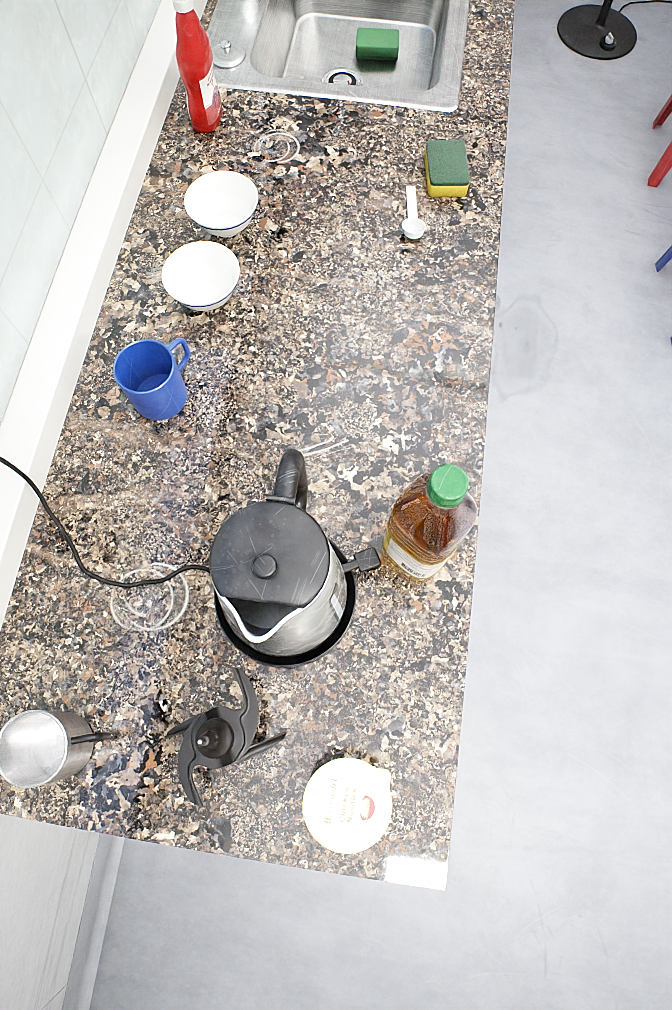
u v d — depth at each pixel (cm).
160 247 98.6
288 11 132.1
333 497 85.6
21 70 74.6
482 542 177.9
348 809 63.8
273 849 71.9
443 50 113.7
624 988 143.2
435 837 72.4
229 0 117.5
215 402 90.0
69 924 130.5
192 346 92.9
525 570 175.4
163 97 105.3
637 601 172.9
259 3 117.2
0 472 81.0
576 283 206.2
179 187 102.5
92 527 84.0
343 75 134.1
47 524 84.0
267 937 146.4
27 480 80.3
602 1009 141.8
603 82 237.0
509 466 185.3
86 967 142.5
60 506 84.8
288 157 104.8
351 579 79.9
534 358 196.9
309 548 60.5
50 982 123.5
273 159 104.6
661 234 213.4
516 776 158.4
